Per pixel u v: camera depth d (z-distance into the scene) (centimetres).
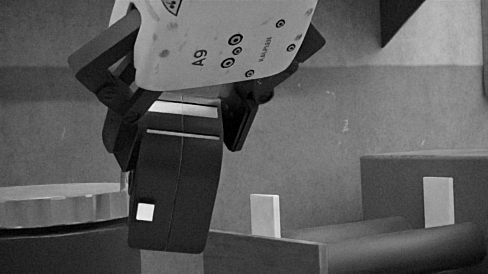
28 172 102.5
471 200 106.0
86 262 65.5
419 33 135.9
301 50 56.6
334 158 126.8
